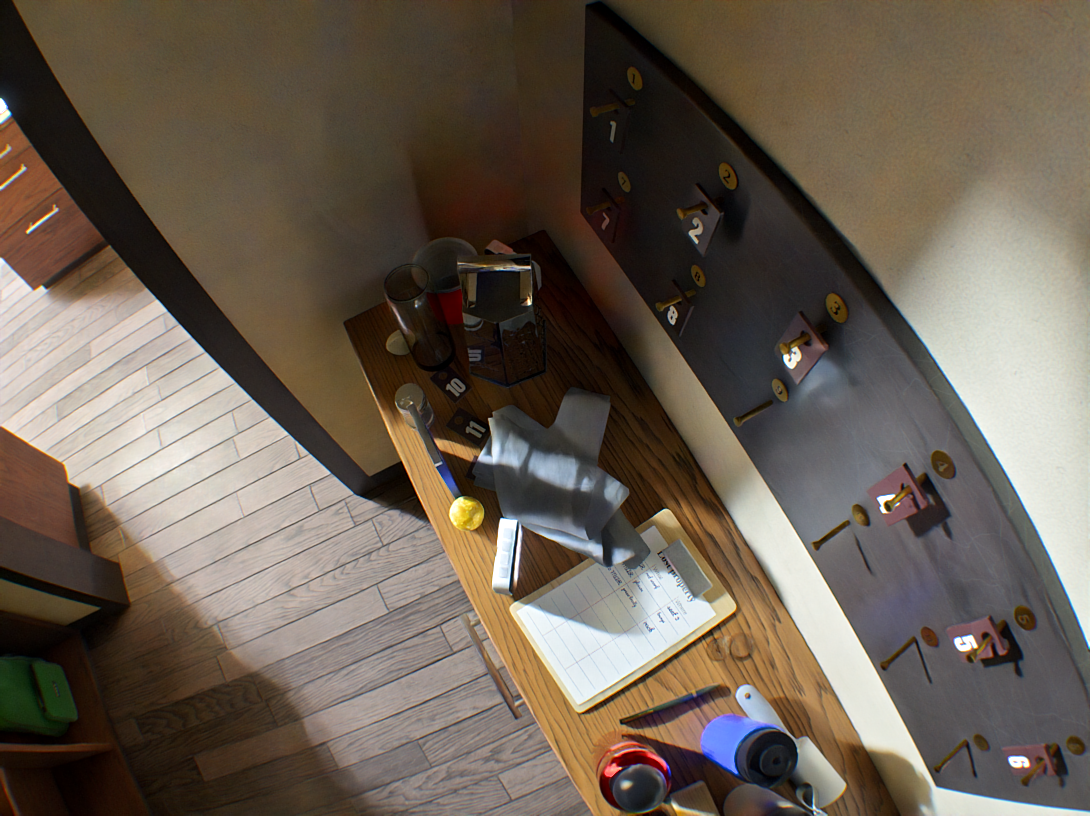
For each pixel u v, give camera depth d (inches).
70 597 53.50
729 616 30.86
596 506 32.59
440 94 30.90
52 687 50.59
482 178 38.26
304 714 59.41
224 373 76.86
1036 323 10.38
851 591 21.88
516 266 29.49
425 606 64.89
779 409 21.93
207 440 72.97
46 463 63.01
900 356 14.49
